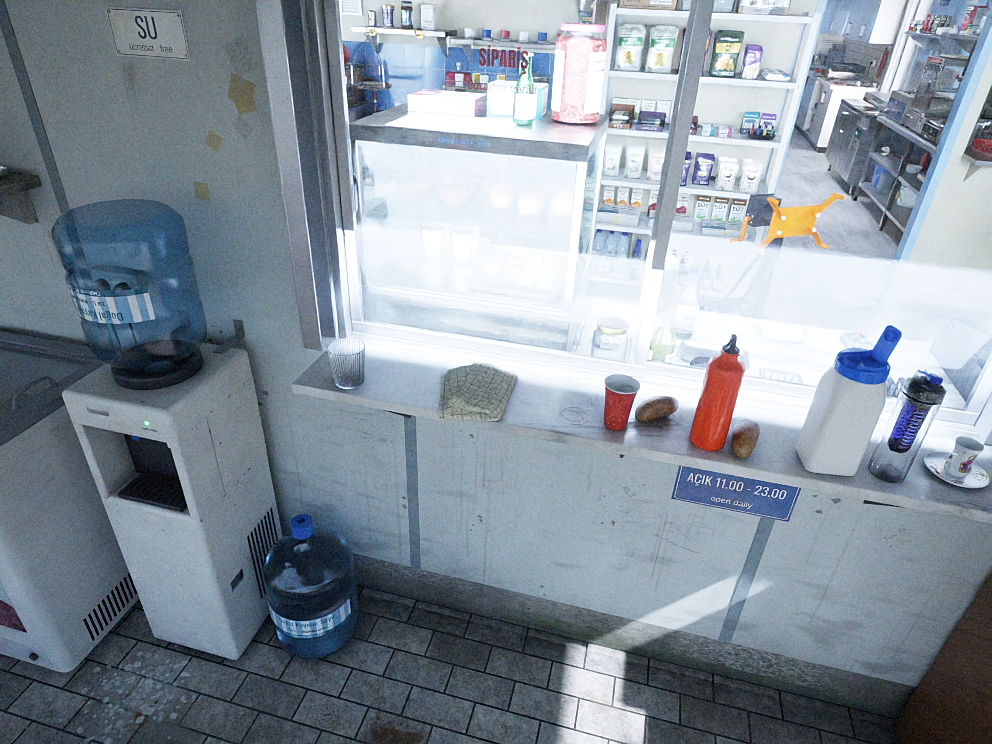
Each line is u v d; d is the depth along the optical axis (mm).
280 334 1763
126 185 1647
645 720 1859
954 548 1555
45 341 1928
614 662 2017
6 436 1551
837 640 1799
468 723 1831
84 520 1828
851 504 1567
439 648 2037
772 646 1875
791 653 1869
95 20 1444
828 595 1727
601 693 1926
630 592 1914
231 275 1705
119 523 1738
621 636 2022
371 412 1821
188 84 1464
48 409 1653
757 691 1950
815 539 1646
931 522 1535
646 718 1864
